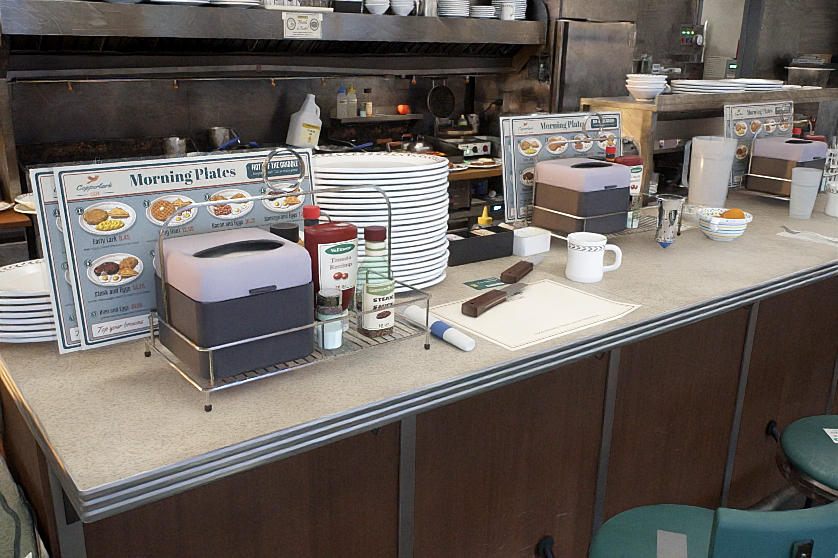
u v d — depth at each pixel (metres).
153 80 3.662
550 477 1.845
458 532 1.691
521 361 1.268
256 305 1.066
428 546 1.643
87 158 3.817
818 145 2.447
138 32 3.237
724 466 2.377
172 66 3.629
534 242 1.861
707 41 8.421
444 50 4.497
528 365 1.281
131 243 1.172
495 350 1.291
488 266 1.768
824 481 1.536
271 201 1.308
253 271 1.050
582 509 1.963
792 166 2.424
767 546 0.986
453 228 4.631
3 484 1.192
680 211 2.245
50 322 1.277
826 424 1.731
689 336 2.066
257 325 1.075
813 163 2.449
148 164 1.177
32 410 1.053
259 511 1.351
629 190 1.928
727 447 2.358
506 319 1.434
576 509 1.946
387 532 1.557
